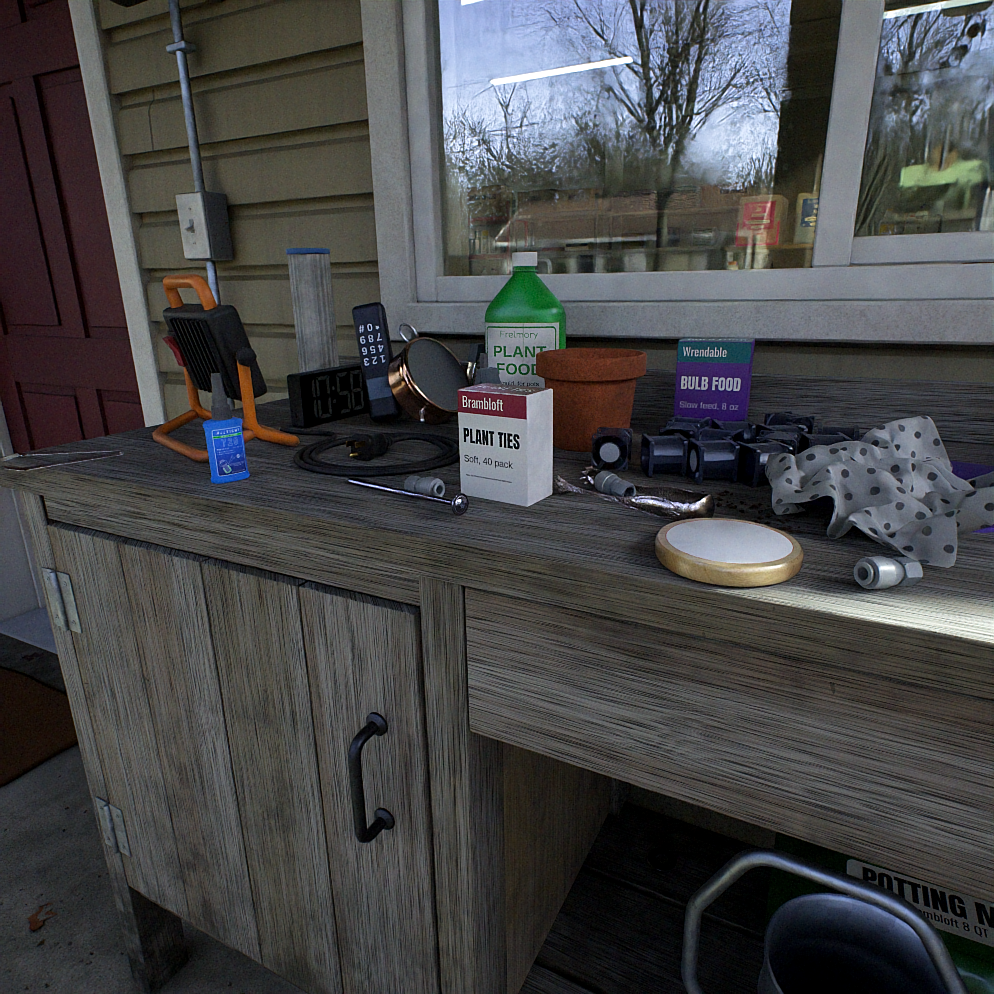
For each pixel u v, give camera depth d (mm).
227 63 1231
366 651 630
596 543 525
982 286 824
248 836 811
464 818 633
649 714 504
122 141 1406
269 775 757
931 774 422
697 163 6517
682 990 853
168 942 1084
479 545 525
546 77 5522
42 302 1943
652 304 978
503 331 919
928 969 690
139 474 741
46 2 1628
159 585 756
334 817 722
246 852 824
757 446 657
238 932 884
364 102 1127
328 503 632
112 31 1364
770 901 924
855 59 830
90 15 1335
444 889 673
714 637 452
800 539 526
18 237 1912
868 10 812
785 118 6093
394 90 1089
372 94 1109
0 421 2180
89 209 1745
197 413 926
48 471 773
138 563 763
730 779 487
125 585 789
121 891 1018
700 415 845
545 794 850
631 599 473
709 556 456
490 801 665
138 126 1376
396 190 1136
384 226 1165
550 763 851
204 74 1261
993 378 837
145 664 813
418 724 624
